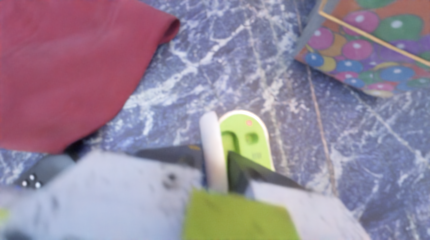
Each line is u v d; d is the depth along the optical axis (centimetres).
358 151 19.4
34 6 19.6
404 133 19.9
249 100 20.0
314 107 20.1
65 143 15.7
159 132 19.0
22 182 15.8
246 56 20.9
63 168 16.3
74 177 5.1
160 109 19.5
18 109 17.2
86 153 18.4
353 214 18.2
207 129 12.0
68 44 19.3
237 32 21.4
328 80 20.7
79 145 18.5
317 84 20.6
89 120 18.3
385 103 20.4
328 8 13.5
